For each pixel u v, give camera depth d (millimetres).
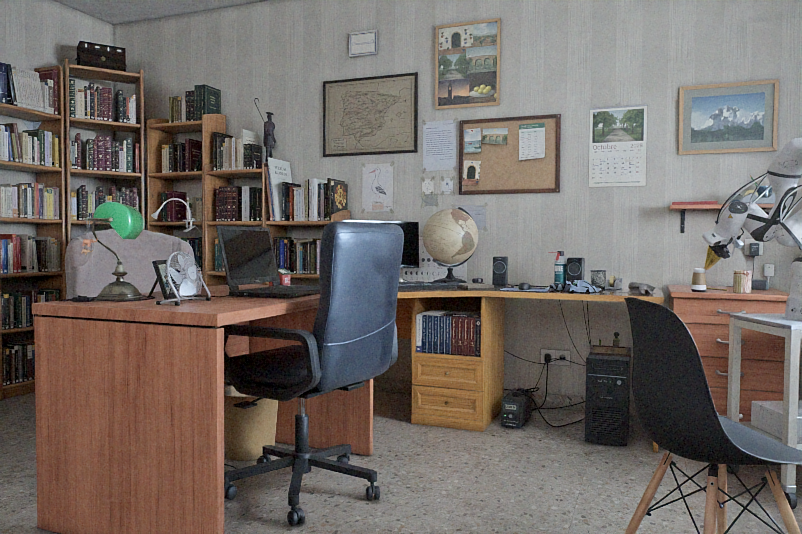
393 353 2431
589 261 3541
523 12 3630
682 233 3361
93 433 1953
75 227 4479
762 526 2122
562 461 2743
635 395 1725
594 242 3527
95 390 1944
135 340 1879
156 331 1848
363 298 2166
